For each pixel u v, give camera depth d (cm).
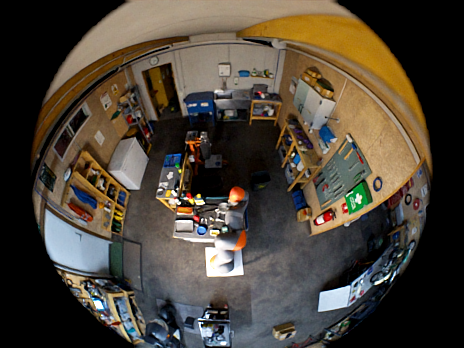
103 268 131.4
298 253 204.2
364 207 91.3
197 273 187.3
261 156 329.8
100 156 192.3
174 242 217.6
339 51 13.6
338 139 150.8
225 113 380.9
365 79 60.5
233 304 152.1
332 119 143.5
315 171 213.3
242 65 281.8
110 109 202.0
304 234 224.5
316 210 211.5
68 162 97.5
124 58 56.9
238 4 17.5
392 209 195.7
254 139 362.1
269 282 176.6
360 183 101.8
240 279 182.9
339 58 16.1
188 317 124.5
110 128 216.7
